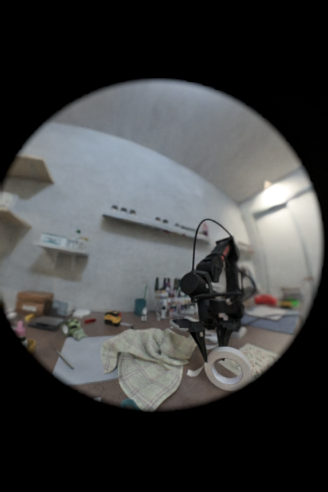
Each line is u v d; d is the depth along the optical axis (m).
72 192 0.711
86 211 0.730
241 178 1.526
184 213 1.184
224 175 1.548
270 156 1.015
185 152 1.281
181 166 1.495
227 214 1.708
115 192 0.878
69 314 0.446
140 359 0.232
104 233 0.751
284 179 1.222
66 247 0.505
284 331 0.263
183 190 1.309
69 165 0.743
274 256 1.396
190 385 0.149
